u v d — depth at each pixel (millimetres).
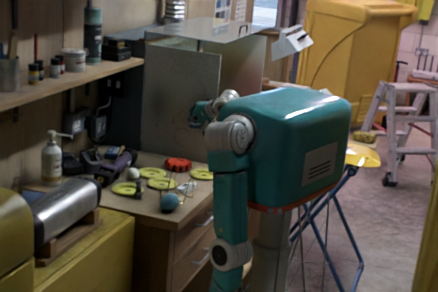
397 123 7379
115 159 2781
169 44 3032
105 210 2300
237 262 1854
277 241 2124
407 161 6114
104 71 2449
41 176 2461
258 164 1884
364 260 4142
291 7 7915
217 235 1867
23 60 2334
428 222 3012
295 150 1877
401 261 4173
